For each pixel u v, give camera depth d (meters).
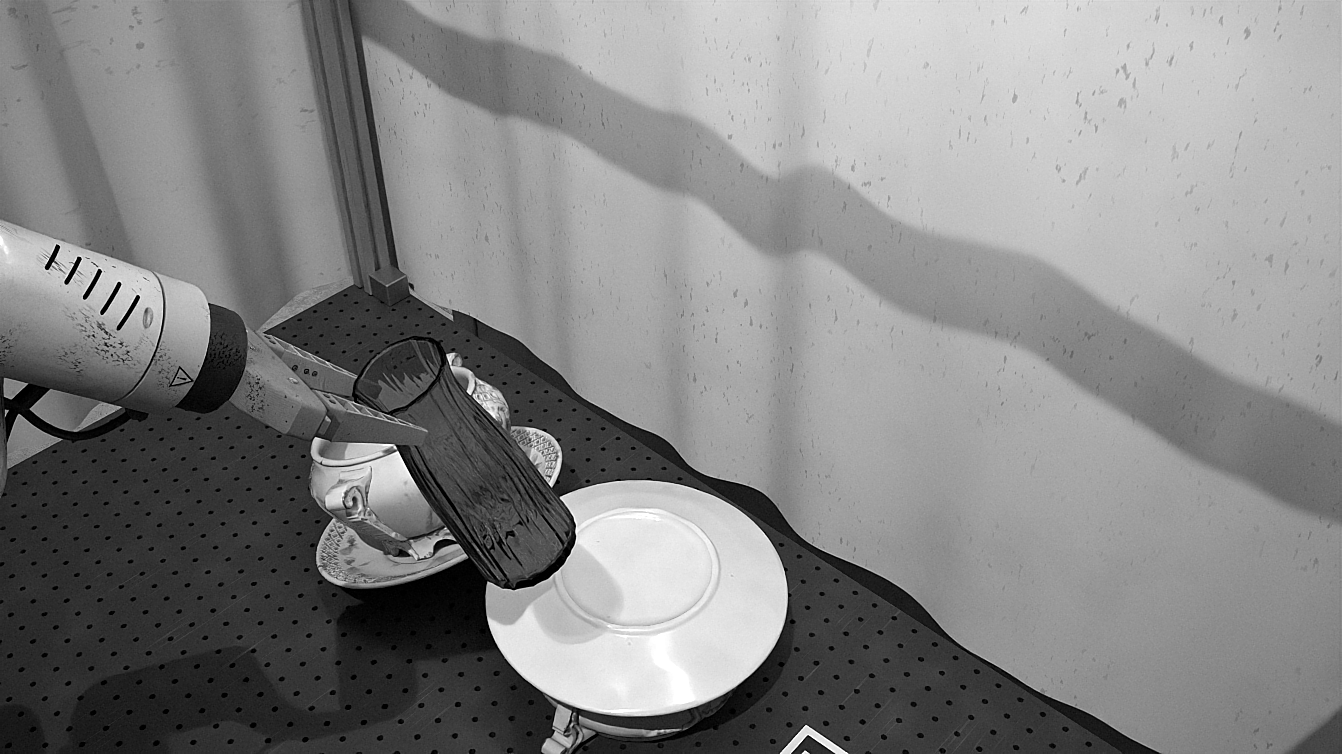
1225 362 0.920
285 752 1.161
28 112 1.284
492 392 1.294
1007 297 1.013
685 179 1.228
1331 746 1.013
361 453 1.369
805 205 1.128
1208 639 1.059
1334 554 0.924
